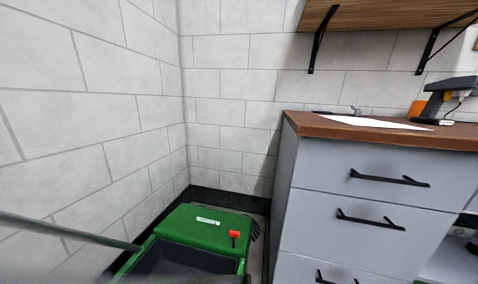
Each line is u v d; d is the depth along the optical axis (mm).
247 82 990
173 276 762
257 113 1039
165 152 993
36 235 456
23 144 412
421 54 762
